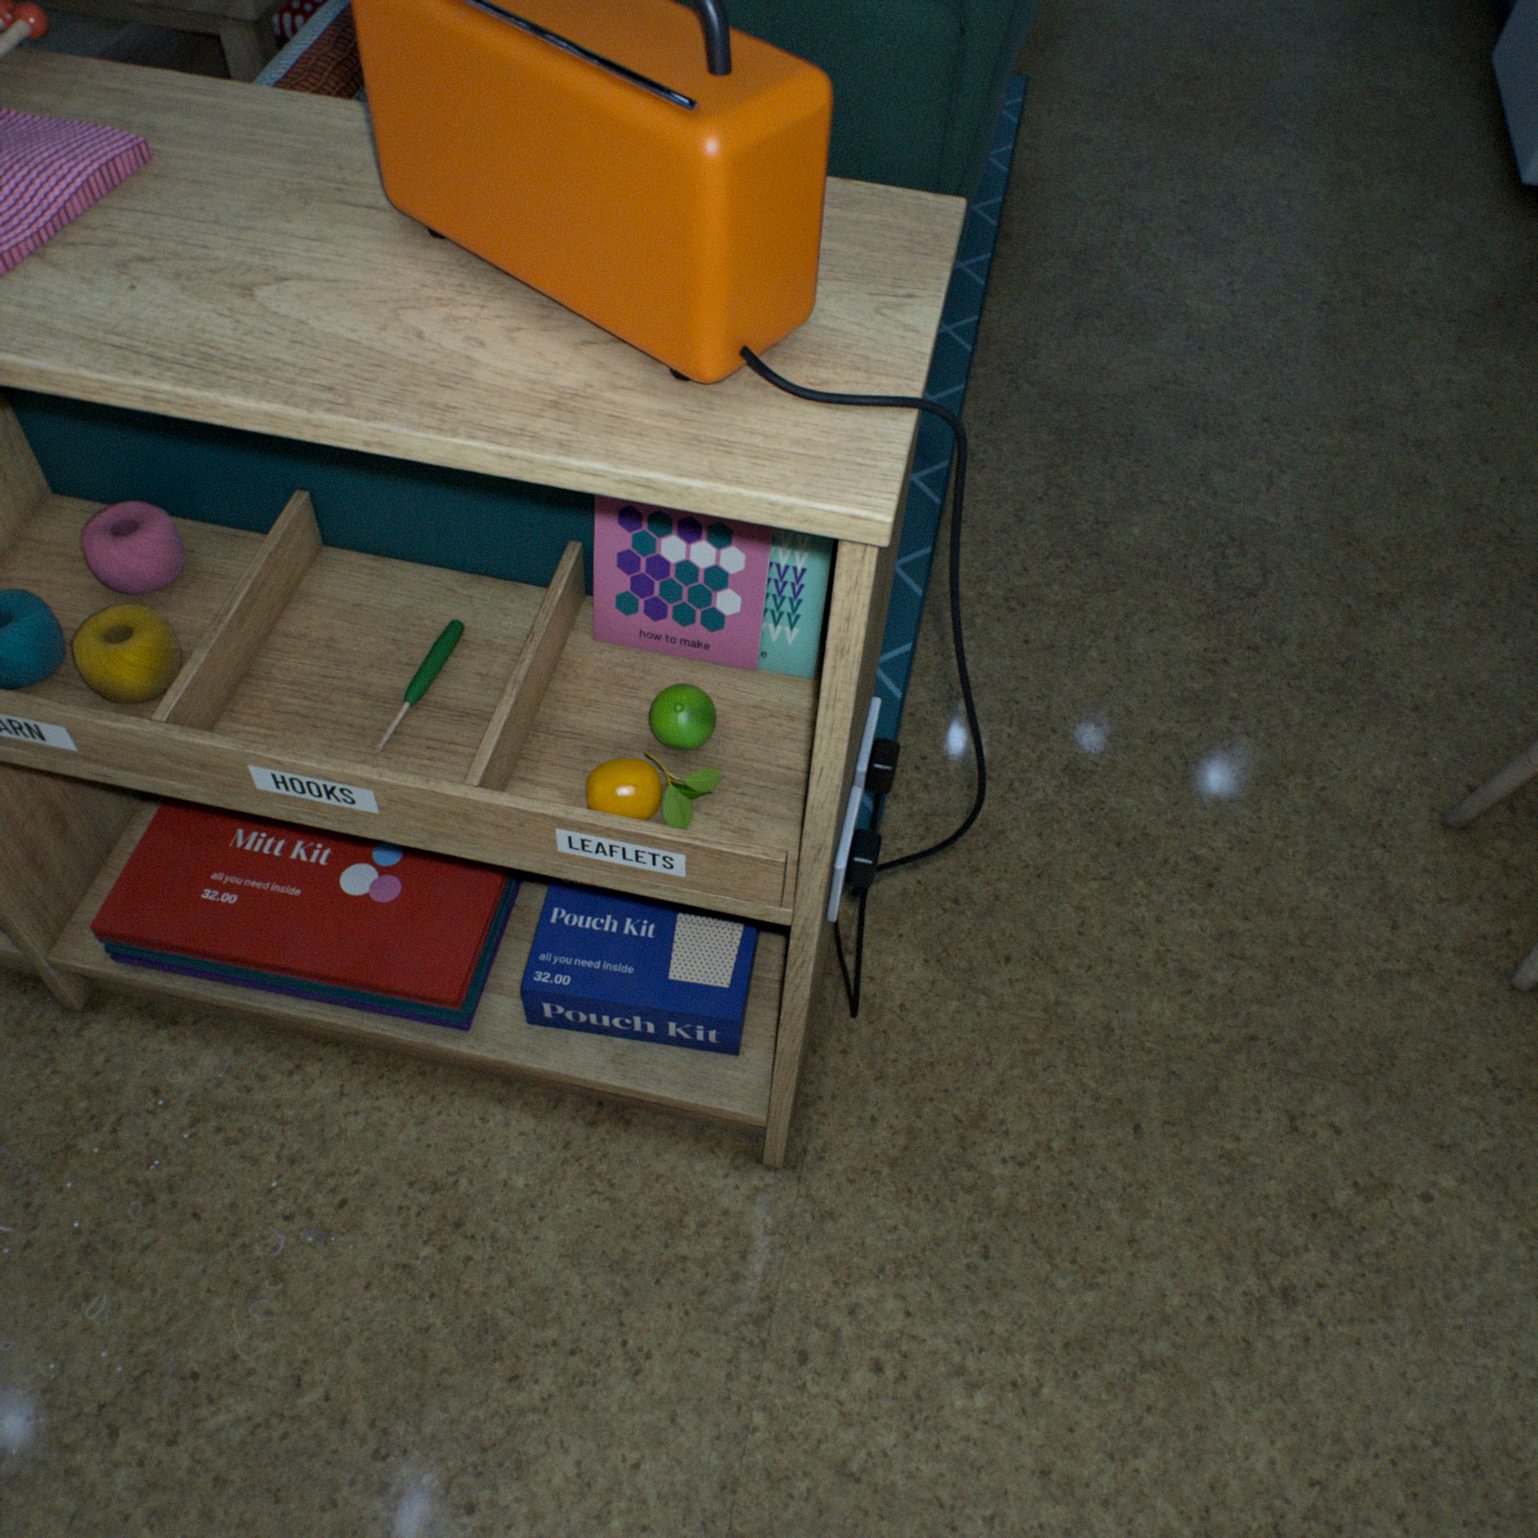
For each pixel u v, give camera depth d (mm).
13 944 1433
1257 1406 1322
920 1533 1241
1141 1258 1403
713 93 648
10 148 842
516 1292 1351
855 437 741
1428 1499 1280
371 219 844
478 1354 1315
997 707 1845
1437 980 1621
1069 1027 1559
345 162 882
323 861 1427
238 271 804
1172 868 1699
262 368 751
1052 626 1942
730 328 716
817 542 1107
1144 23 3110
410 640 1197
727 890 1044
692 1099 1366
